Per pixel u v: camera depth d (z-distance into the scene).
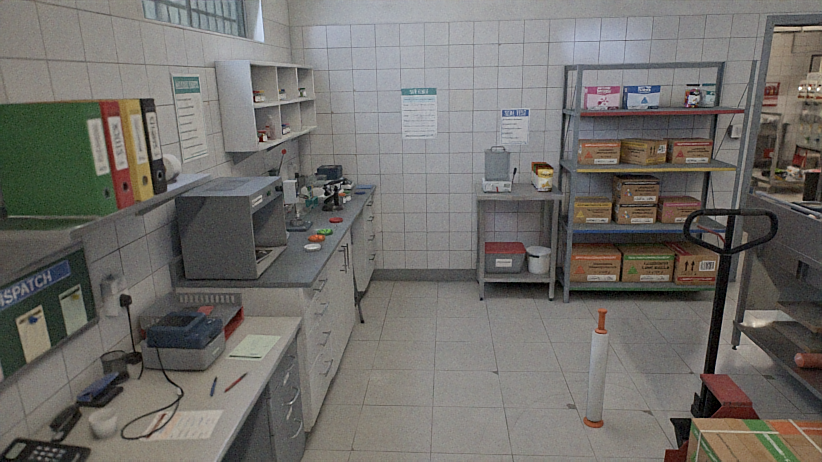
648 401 3.098
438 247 4.926
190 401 1.850
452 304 4.484
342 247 3.489
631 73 4.413
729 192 4.624
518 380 3.341
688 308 4.310
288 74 3.983
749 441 2.136
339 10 4.427
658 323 4.063
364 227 4.416
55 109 1.486
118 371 1.957
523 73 4.467
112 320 2.103
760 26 4.257
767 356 3.559
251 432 2.191
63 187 1.547
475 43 4.427
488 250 4.537
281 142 3.884
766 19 4.240
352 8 4.416
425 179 4.762
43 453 1.526
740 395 2.335
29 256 1.538
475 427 2.902
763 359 3.523
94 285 1.962
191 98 2.745
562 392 3.204
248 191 2.518
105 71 2.063
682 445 2.372
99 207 1.556
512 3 4.329
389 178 4.780
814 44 10.073
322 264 2.739
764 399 3.093
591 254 4.451
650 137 4.542
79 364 1.914
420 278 5.020
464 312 4.326
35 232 1.431
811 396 3.112
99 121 1.551
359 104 4.621
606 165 4.279
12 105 1.490
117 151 1.635
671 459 2.392
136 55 2.270
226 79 3.051
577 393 3.191
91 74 1.982
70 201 1.557
